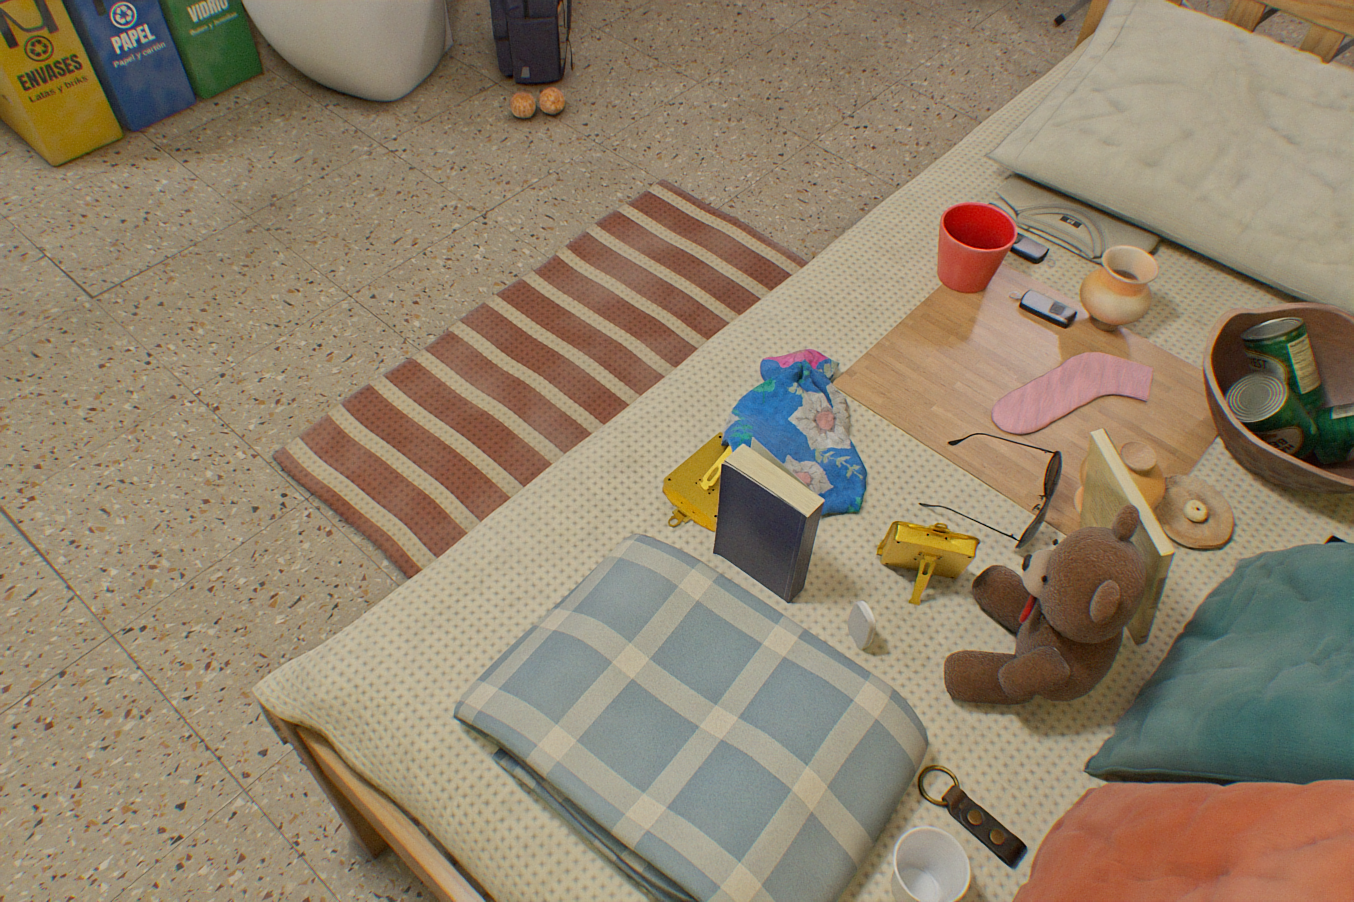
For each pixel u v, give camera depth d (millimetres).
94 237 2441
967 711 1118
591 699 1025
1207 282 1559
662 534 1249
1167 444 1356
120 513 1961
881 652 1159
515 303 2331
